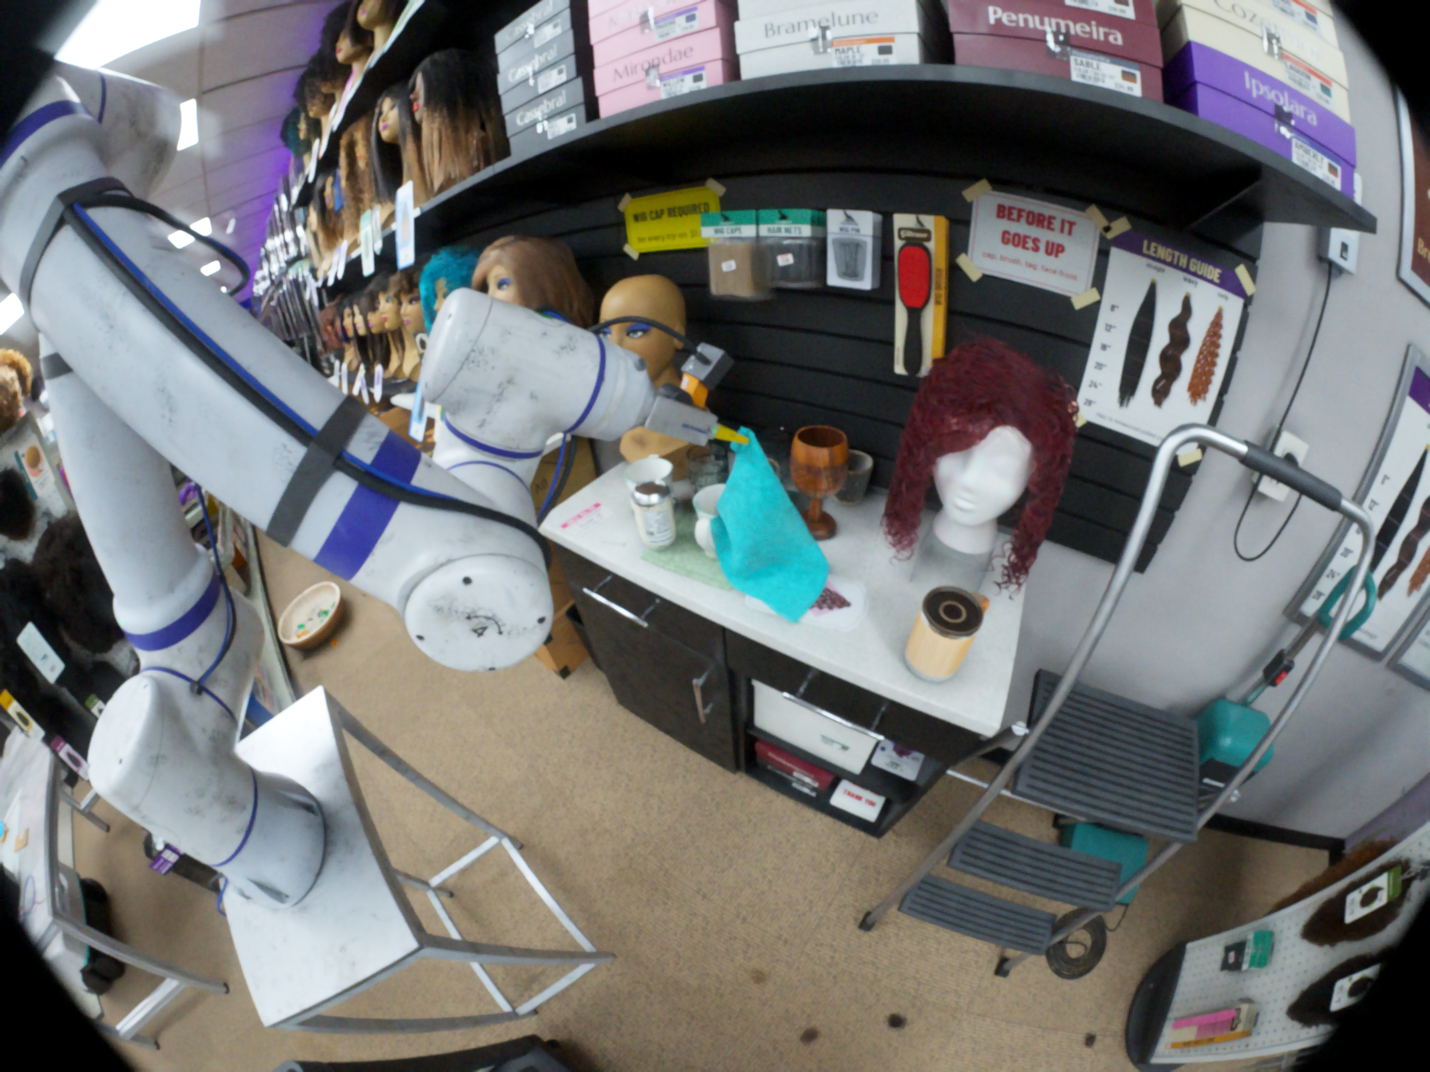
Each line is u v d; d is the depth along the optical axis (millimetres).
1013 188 459
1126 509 597
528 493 360
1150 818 398
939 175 518
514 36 416
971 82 241
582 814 1144
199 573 285
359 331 1544
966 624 500
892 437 822
